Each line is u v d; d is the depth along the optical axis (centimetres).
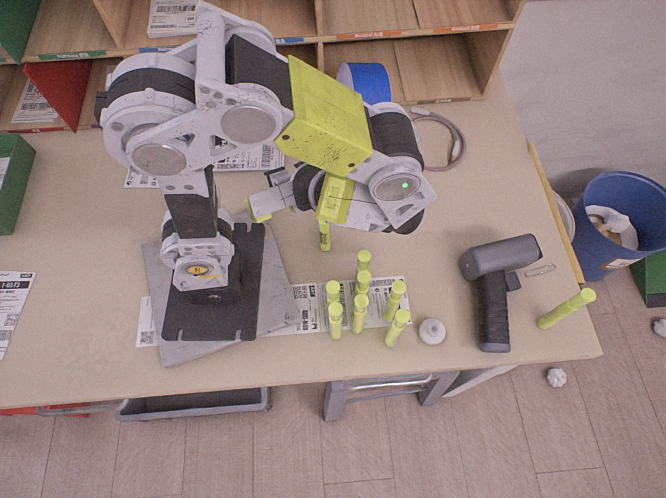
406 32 64.3
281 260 63.1
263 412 126.4
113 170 72.9
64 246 66.6
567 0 82.2
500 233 66.3
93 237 67.2
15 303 62.4
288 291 60.8
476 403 126.5
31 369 58.3
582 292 49.0
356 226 43.1
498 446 121.3
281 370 57.6
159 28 63.4
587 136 120.8
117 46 62.6
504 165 72.0
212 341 57.8
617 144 125.4
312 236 66.6
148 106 28.3
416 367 57.5
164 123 28.6
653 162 135.6
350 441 122.5
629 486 116.4
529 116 111.3
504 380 129.3
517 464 119.2
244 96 26.8
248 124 28.6
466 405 126.3
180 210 38.6
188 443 123.0
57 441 123.9
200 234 43.0
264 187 70.8
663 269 143.9
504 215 67.7
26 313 61.8
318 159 34.1
